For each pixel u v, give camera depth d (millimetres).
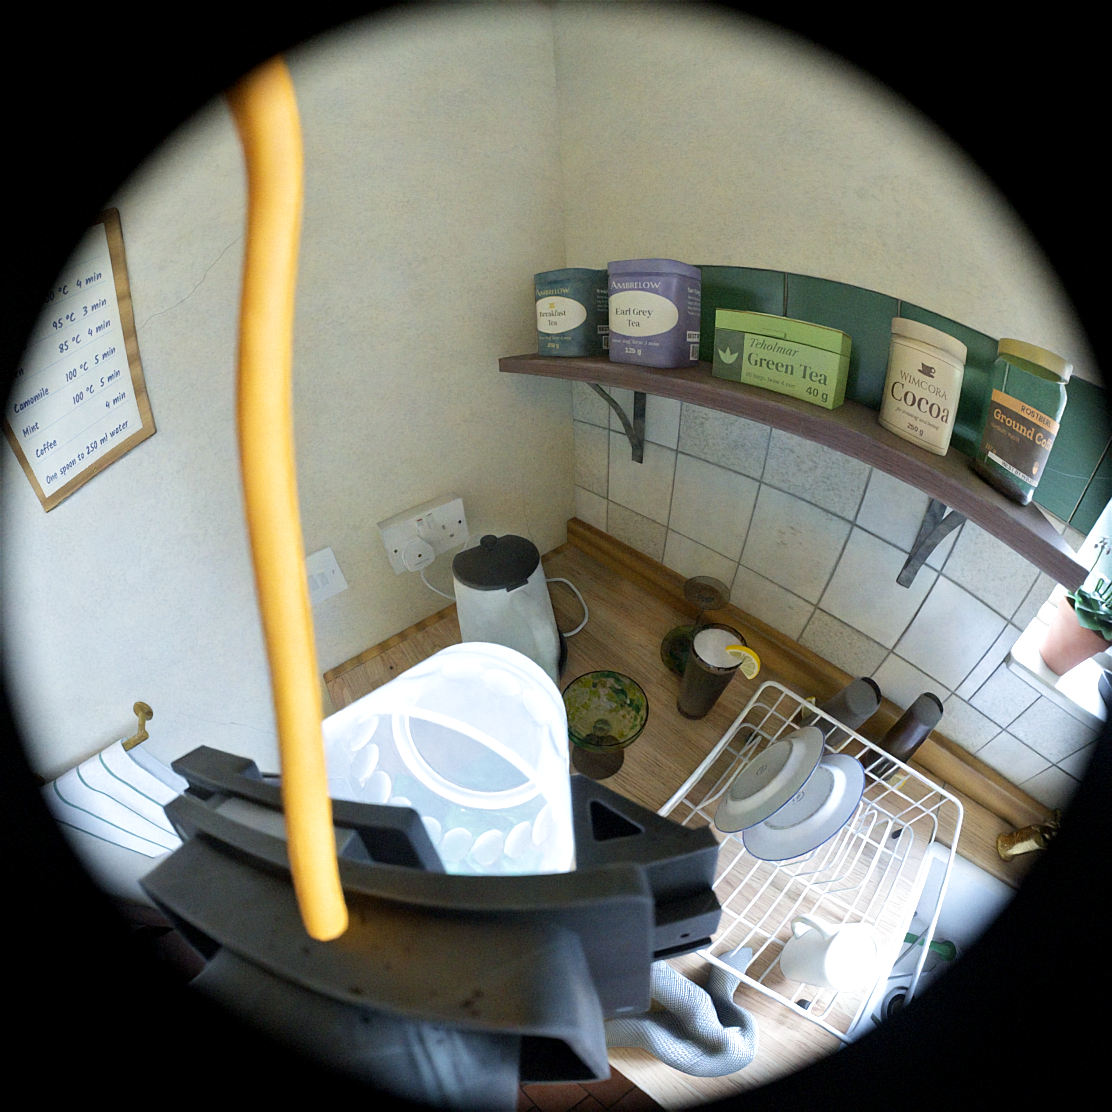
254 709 477
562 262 527
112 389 148
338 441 443
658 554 702
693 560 637
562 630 655
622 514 735
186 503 304
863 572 384
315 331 345
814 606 469
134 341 148
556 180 416
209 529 344
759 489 480
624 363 383
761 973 151
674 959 202
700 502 573
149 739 289
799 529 449
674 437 558
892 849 221
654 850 60
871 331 250
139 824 197
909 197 105
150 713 290
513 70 203
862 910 168
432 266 401
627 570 751
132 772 204
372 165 241
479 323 500
